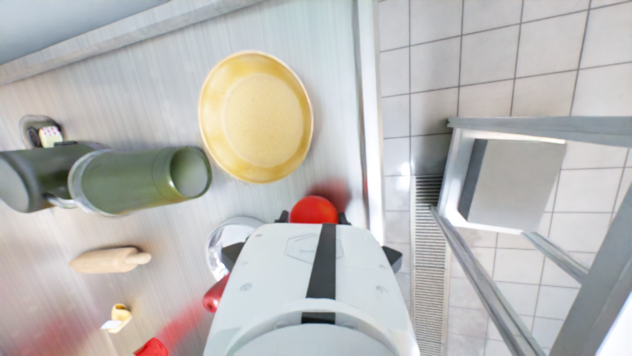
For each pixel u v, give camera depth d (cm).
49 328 43.4
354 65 21.1
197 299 38.6
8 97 37.6
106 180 23.6
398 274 121.3
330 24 20.7
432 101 93.6
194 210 32.7
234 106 25.5
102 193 24.0
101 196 24.2
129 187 23.4
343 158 24.0
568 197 89.6
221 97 25.2
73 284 47.0
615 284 26.0
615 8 71.7
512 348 41.5
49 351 43.3
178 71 26.8
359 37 18.8
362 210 25.1
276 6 21.6
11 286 39.2
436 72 90.3
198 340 42.2
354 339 6.5
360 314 7.7
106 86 30.7
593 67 77.0
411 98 95.5
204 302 23.7
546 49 79.1
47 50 29.5
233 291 9.7
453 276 112.8
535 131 41.2
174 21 23.5
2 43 31.4
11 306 39.1
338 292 9.6
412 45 90.0
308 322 7.2
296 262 11.7
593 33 74.7
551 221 93.7
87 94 32.2
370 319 7.8
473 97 89.2
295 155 24.5
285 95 23.4
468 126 71.2
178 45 25.8
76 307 47.3
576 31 75.7
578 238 92.7
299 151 24.1
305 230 16.0
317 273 9.8
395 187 108.3
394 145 102.9
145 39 26.8
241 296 9.4
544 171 68.9
